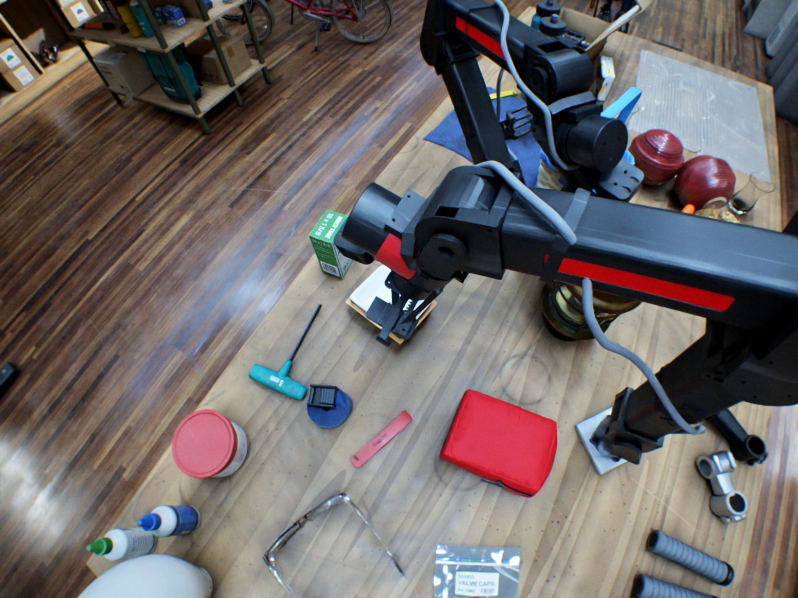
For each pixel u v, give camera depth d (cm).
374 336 66.2
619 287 24.0
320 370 63.8
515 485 48.7
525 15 119.8
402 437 58.1
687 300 21.7
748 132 88.0
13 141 255.2
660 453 53.8
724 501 46.4
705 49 262.5
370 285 66.3
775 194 77.2
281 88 249.1
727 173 65.1
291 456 57.5
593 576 46.8
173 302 172.6
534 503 52.2
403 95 235.8
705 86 98.2
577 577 47.0
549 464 49.5
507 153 61.8
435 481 54.7
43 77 282.6
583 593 45.9
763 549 109.4
